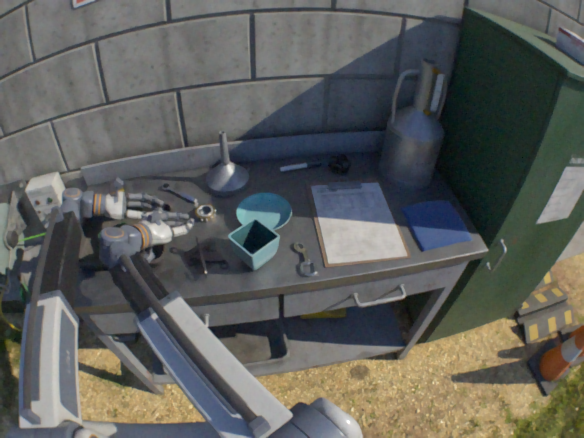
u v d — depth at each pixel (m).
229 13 0.827
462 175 1.129
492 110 0.894
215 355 0.449
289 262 0.907
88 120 0.954
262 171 1.142
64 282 0.572
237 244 0.826
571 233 1.123
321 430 0.354
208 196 1.061
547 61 0.596
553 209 0.952
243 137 1.143
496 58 0.802
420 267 0.923
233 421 0.376
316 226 0.986
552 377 1.374
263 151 1.154
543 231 1.041
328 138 1.161
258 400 0.397
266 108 1.079
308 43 0.935
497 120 0.882
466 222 1.016
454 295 1.264
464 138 1.075
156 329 0.484
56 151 0.994
